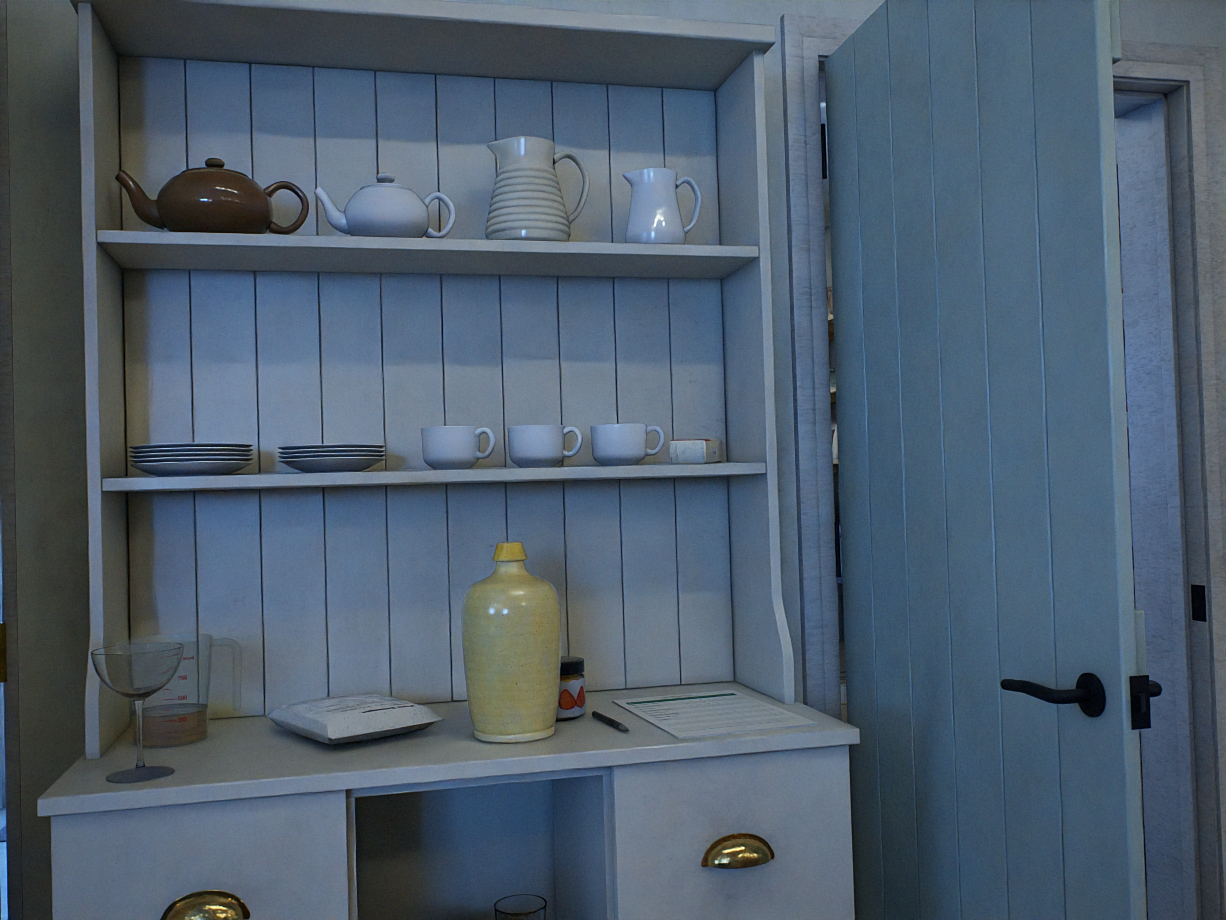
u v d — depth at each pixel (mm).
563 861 1773
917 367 1718
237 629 1752
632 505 1909
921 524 1718
